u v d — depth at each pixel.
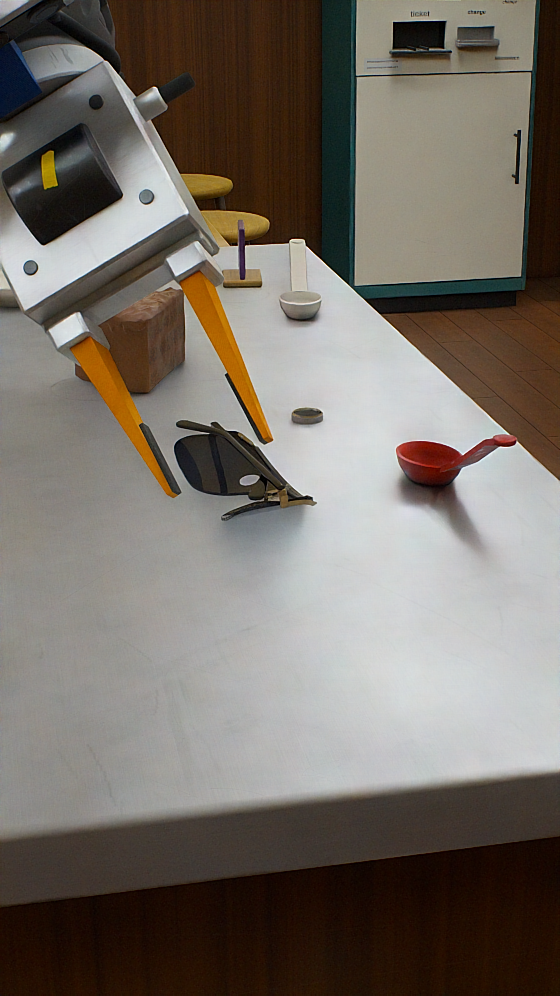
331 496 1.022
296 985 0.734
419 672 0.784
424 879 0.727
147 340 1.224
